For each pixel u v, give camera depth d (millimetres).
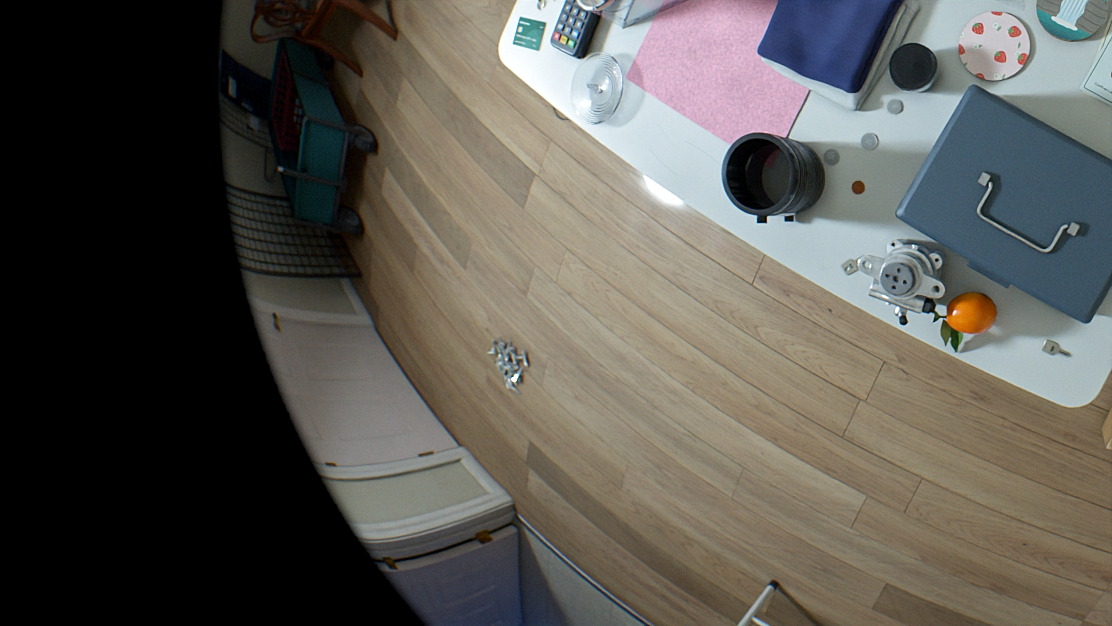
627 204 1657
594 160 1679
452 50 1743
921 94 969
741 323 1603
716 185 942
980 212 841
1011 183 854
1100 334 907
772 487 1513
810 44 954
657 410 1545
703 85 968
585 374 1555
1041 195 851
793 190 819
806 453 1537
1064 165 858
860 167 949
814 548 1478
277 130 1177
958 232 842
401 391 1366
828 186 944
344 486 450
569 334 1577
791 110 962
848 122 961
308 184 1189
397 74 1726
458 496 1172
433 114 1698
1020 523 1508
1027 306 914
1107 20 990
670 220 1652
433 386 1495
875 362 1591
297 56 1317
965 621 1438
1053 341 905
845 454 1540
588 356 1567
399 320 1535
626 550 1435
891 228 933
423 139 1680
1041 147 862
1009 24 984
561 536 1419
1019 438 1556
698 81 969
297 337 782
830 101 967
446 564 826
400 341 1517
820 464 1532
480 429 1481
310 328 953
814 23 958
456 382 1511
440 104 1705
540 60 978
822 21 959
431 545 798
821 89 954
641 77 970
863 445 1546
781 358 1588
